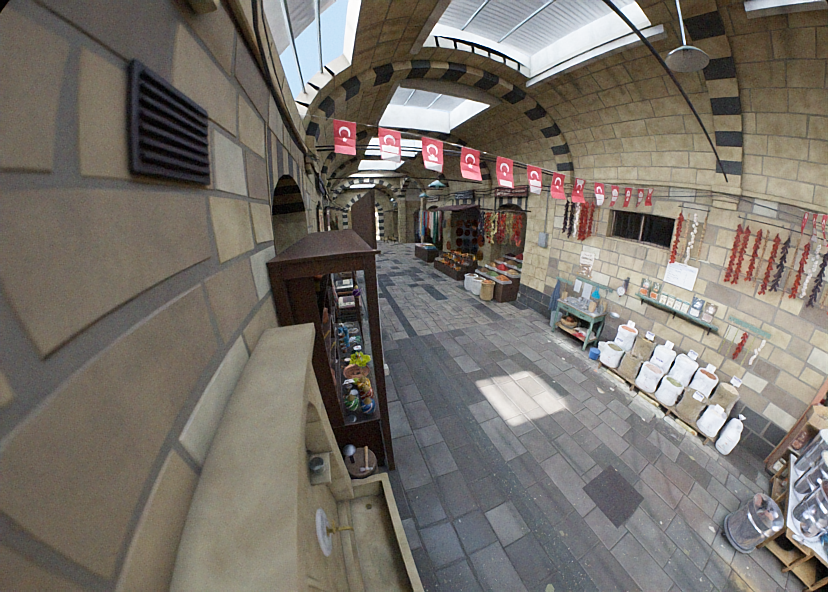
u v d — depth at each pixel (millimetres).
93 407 149
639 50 1220
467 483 2042
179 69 264
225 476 359
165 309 354
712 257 1932
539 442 2414
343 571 917
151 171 270
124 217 231
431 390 3377
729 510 871
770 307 1190
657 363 2652
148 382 276
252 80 714
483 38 2220
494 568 1261
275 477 385
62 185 99
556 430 2539
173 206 375
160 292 347
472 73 2730
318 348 1498
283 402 592
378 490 1674
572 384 3300
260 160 996
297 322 1384
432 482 2072
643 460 1855
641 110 1992
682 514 1131
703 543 781
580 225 4116
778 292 1072
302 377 700
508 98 3280
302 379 691
